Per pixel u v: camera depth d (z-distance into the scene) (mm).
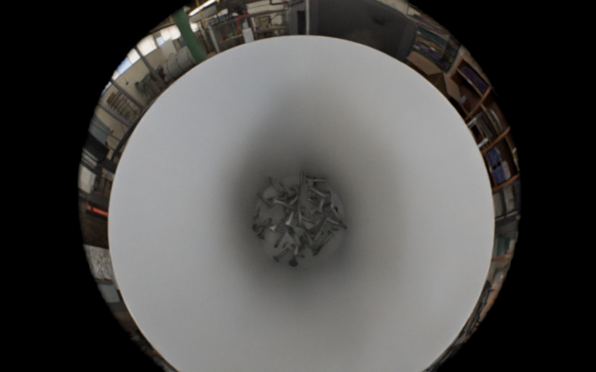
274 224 345
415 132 97
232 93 125
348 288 148
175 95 72
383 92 101
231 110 146
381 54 64
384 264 132
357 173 246
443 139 66
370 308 88
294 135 242
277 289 185
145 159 69
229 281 142
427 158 93
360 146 195
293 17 384
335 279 196
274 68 114
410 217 122
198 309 67
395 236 141
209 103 115
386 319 62
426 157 94
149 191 78
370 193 225
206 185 178
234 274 164
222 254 177
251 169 279
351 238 288
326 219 348
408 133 107
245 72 107
